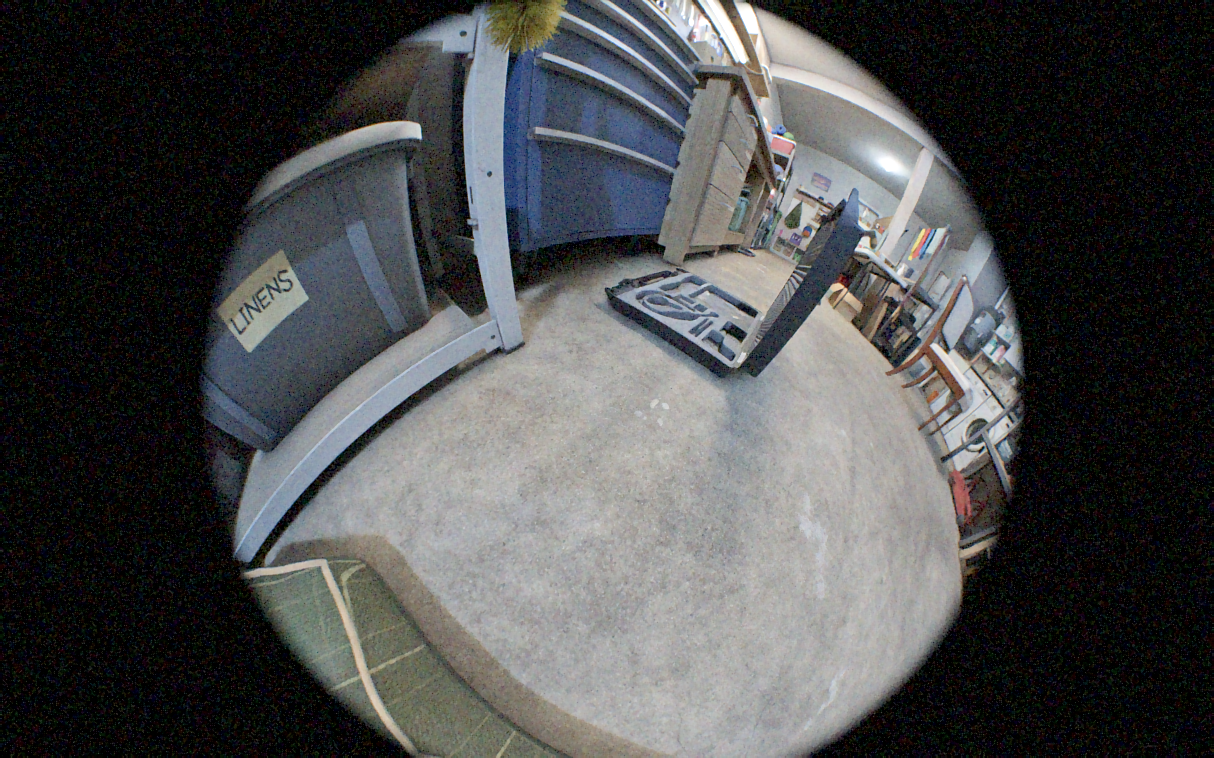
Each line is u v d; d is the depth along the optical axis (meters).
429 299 0.346
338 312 0.141
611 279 0.638
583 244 0.891
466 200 0.423
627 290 0.527
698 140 0.426
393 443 0.232
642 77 0.180
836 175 1.625
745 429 0.342
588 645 0.136
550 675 0.104
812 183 2.164
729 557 0.210
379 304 0.195
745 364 0.351
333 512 0.132
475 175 0.141
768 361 0.316
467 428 0.276
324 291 0.108
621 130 0.309
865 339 1.197
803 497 0.266
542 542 0.206
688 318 0.506
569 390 0.345
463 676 0.076
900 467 0.319
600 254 0.805
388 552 0.142
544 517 0.224
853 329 1.221
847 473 0.299
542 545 0.204
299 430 0.119
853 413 0.434
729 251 1.553
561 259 0.721
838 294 1.418
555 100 0.174
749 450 0.316
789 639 0.119
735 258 1.374
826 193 2.094
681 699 0.086
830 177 1.763
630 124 0.304
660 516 0.242
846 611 0.119
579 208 0.437
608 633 0.148
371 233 0.125
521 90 0.125
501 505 0.223
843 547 0.199
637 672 0.116
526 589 0.168
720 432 0.332
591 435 0.301
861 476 0.295
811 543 0.213
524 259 0.491
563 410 0.320
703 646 0.135
